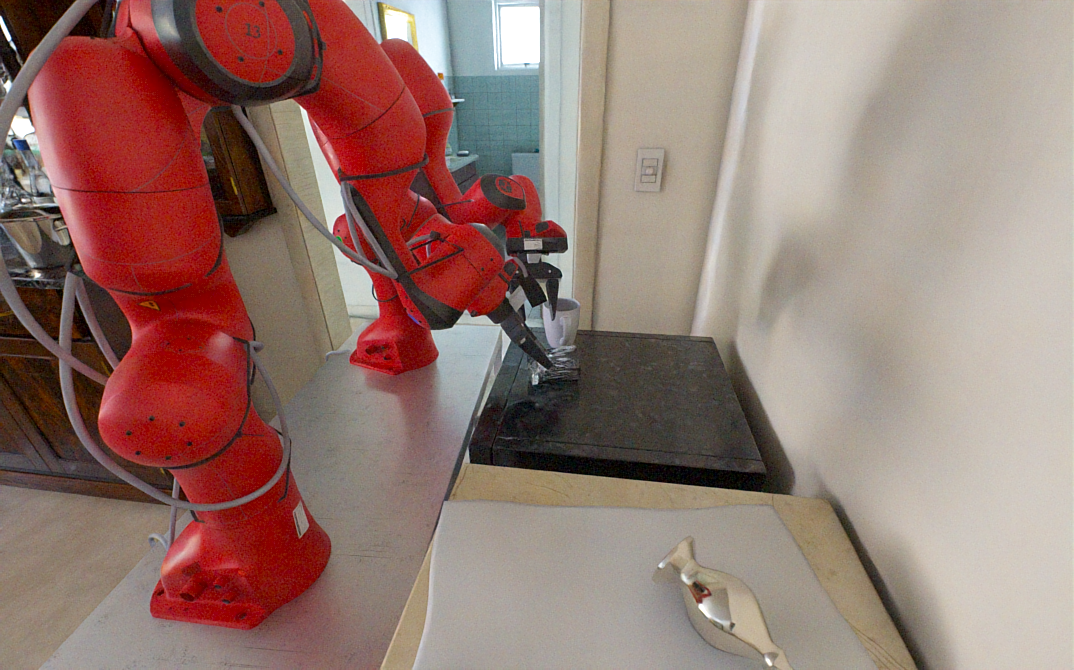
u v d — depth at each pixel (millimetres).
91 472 1733
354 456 862
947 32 450
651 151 1336
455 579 496
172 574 585
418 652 432
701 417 834
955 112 432
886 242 525
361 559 672
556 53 2259
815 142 723
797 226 770
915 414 460
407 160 539
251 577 572
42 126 350
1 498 1792
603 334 1121
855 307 580
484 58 4563
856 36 620
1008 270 365
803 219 749
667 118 1296
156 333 459
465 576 499
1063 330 319
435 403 1006
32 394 1571
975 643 374
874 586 507
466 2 4359
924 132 473
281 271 1730
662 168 1361
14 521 1693
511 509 578
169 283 418
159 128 376
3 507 1752
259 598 587
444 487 792
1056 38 338
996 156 384
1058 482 316
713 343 1075
